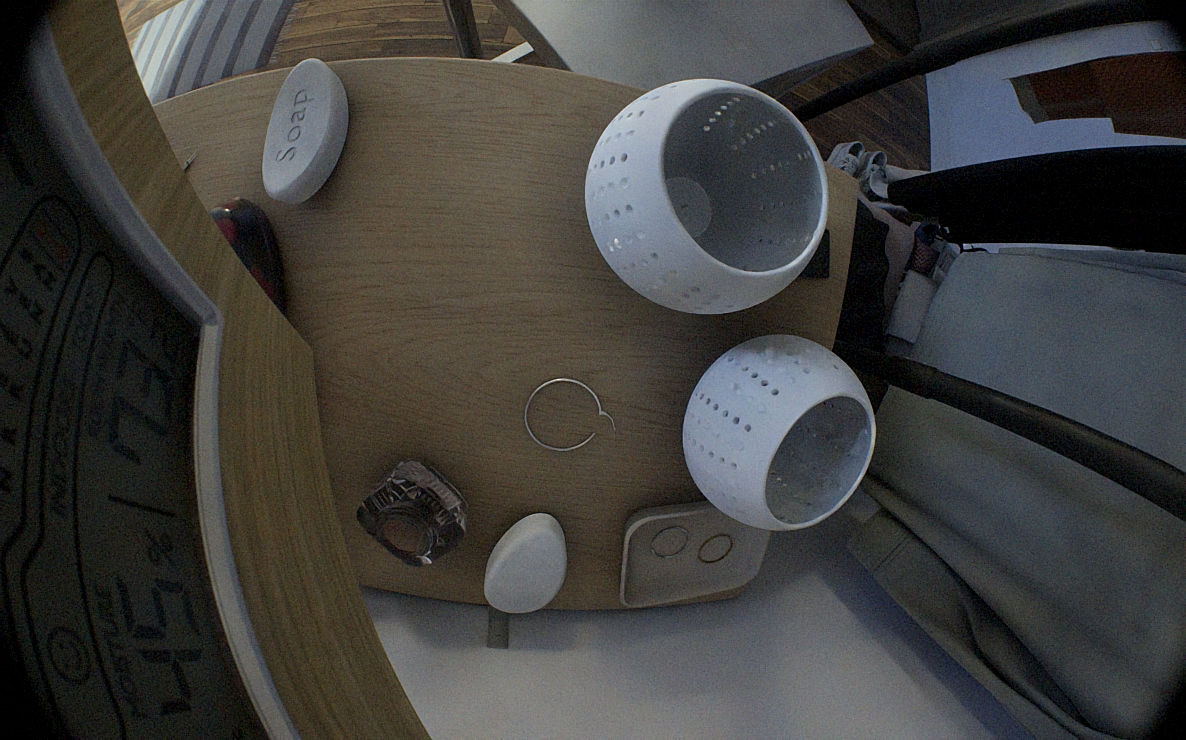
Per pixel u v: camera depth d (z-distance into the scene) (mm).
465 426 229
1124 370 104
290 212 173
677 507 260
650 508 260
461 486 239
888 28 920
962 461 263
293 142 142
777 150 170
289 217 174
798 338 195
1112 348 120
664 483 266
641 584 282
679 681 236
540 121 192
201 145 137
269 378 50
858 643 264
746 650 271
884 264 795
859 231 744
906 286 834
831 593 348
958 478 260
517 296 216
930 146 1096
